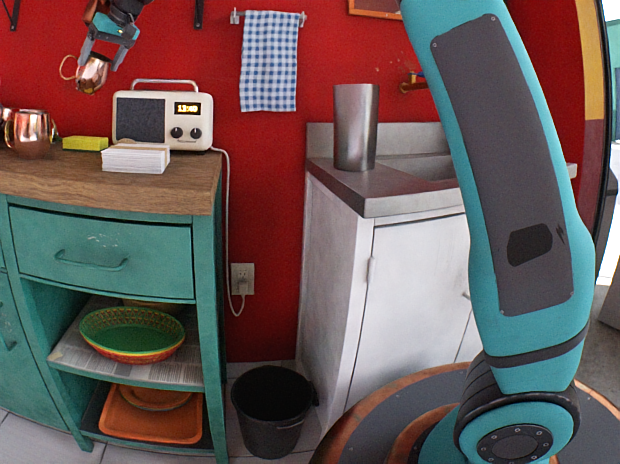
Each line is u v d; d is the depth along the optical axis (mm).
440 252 489
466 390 197
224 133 846
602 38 617
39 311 436
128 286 420
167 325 567
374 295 469
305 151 870
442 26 236
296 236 853
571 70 615
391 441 255
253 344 813
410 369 467
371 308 467
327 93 888
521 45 206
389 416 312
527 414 112
